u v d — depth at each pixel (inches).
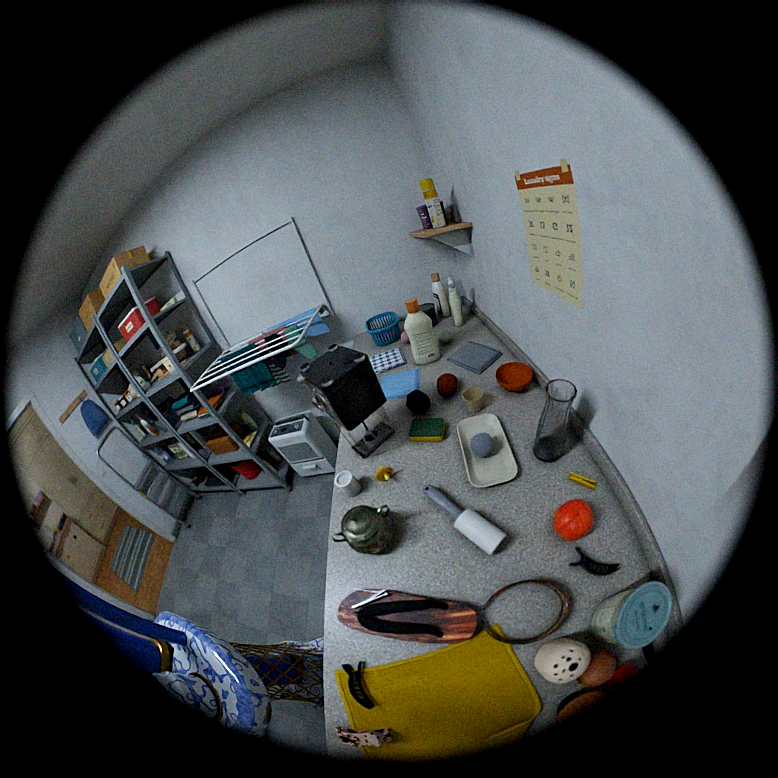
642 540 8.50
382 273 49.03
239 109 21.76
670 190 3.26
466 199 28.94
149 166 19.85
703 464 4.62
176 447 63.29
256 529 58.44
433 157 31.72
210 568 47.19
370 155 34.08
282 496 67.32
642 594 4.19
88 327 31.03
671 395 7.61
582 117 5.11
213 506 69.40
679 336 6.37
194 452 57.39
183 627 9.17
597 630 5.22
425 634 10.15
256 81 15.60
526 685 4.54
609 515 12.17
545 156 10.59
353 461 26.98
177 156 24.15
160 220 33.35
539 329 24.09
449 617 10.80
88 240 20.45
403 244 45.56
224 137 25.95
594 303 13.58
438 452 24.43
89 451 34.92
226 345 54.95
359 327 56.07
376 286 50.64
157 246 37.00
